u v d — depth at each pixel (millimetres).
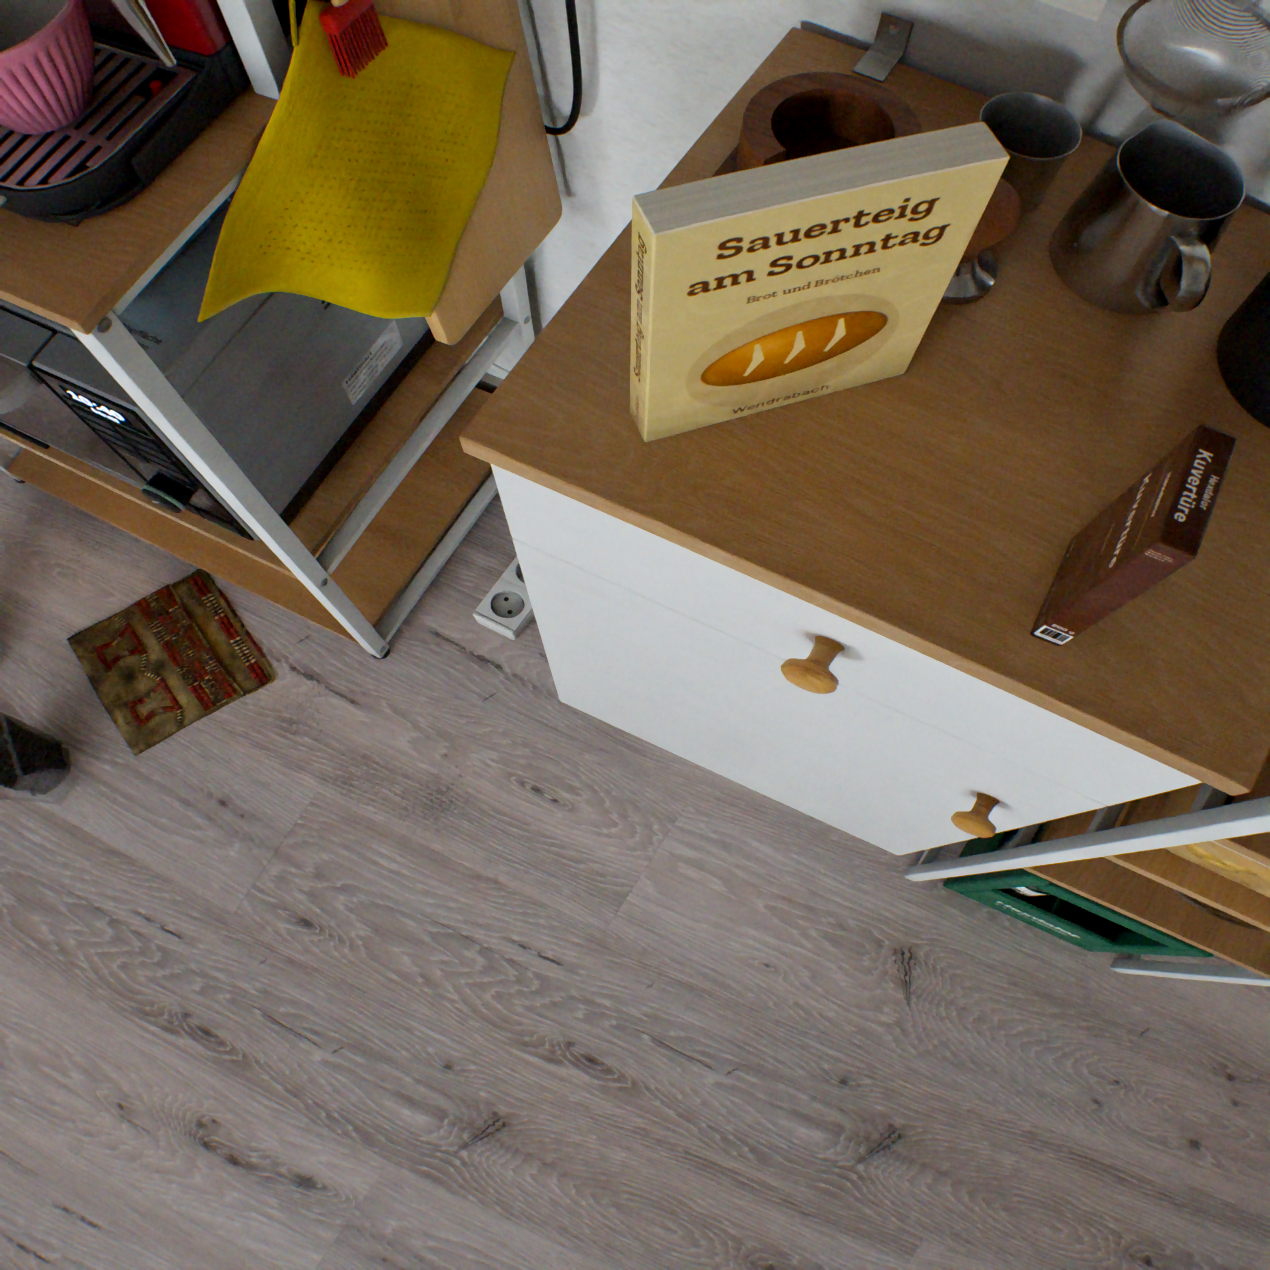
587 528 673
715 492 585
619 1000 1325
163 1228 1239
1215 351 612
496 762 1407
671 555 649
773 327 506
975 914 1353
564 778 1402
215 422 882
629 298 619
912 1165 1266
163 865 1368
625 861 1373
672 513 582
